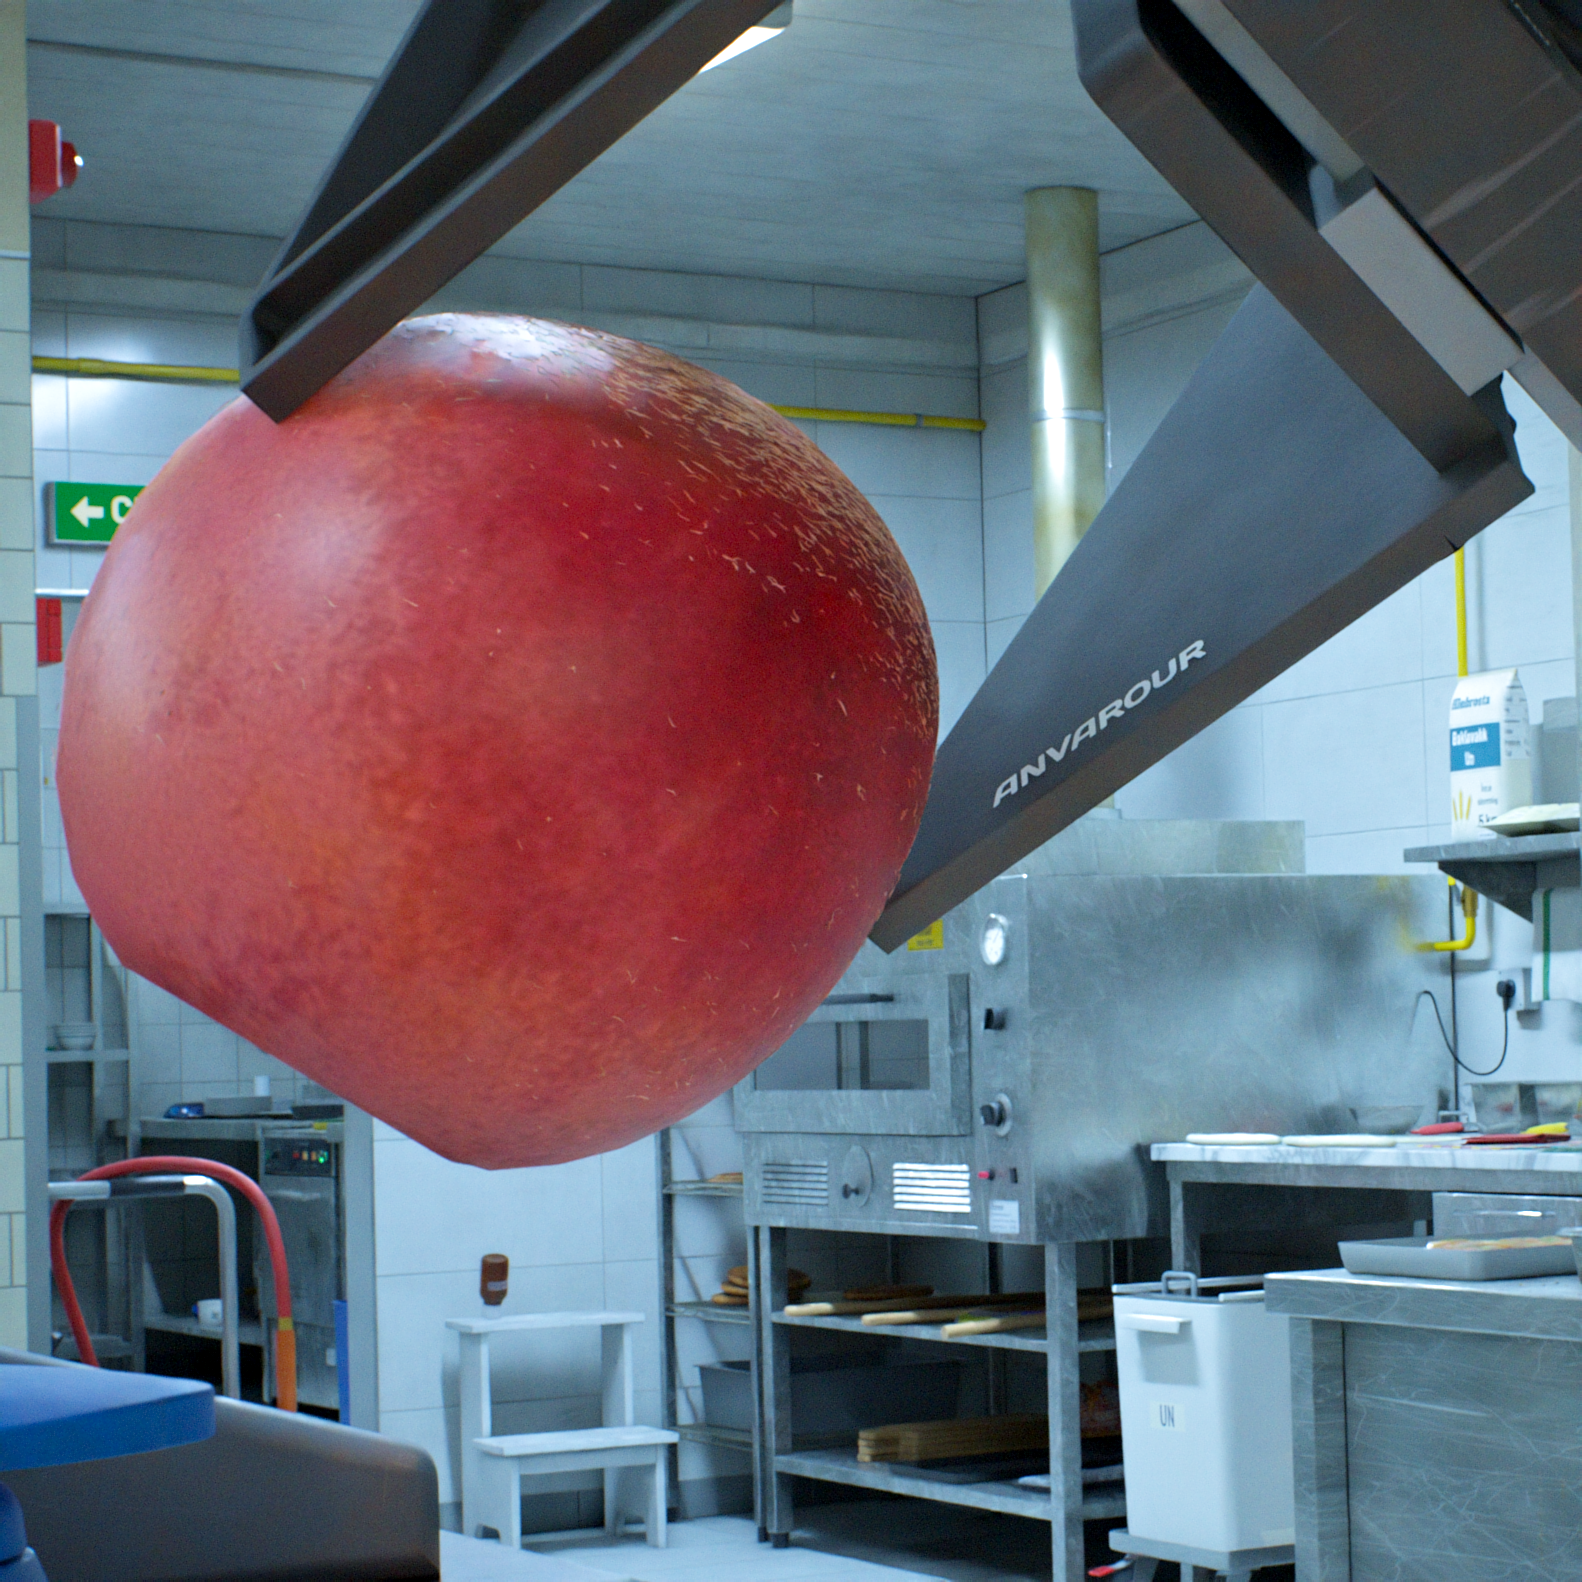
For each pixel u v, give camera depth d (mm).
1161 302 8842
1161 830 7882
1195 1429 7132
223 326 8611
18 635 5353
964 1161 7714
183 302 8522
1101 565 399
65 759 353
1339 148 350
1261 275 352
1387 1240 3947
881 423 9479
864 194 8412
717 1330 9139
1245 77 345
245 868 336
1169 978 7617
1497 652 7865
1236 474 392
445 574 334
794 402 9355
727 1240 9163
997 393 9554
